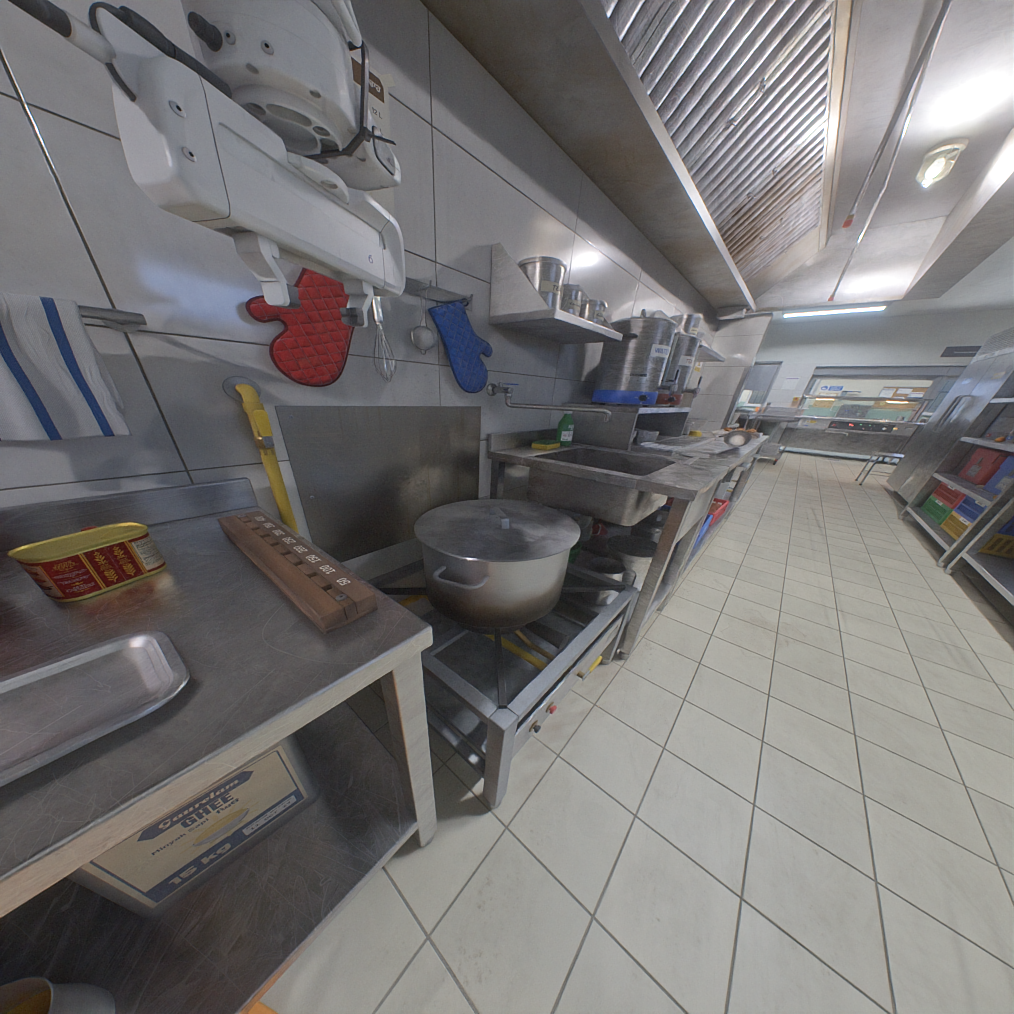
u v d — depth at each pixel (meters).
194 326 0.560
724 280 1.942
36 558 0.344
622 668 1.124
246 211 0.199
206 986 0.411
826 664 1.186
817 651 1.247
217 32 0.180
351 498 0.892
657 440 1.740
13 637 0.325
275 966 0.427
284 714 0.265
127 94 0.159
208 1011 0.394
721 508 2.056
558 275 0.903
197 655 0.314
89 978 0.412
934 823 0.741
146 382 0.545
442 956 0.537
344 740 0.702
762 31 0.859
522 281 0.898
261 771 0.486
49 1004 0.358
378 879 0.616
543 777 0.795
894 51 1.066
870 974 0.539
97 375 0.458
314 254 0.246
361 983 0.508
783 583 1.715
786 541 2.243
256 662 0.310
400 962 0.529
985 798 0.795
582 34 0.658
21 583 0.407
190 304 0.547
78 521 0.517
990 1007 0.514
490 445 1.182
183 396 0.582
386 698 0.418
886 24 0.993
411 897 0.597
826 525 2.586
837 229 2.143
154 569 0.437
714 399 2.989
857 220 2.030
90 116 0.423
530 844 0.675
